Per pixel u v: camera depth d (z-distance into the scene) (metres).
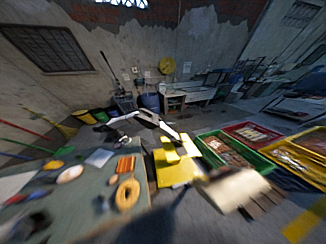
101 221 0.303
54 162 0.466
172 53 1.630
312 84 1.381
